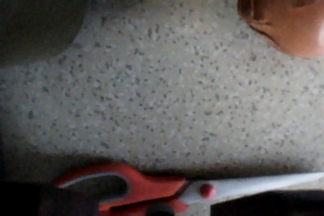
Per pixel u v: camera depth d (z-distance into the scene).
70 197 0.125
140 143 0.193
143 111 0.188
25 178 0.193
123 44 0.179
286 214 0.093
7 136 0.186
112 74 0.182
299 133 0.198
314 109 0.196
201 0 0.176
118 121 0.189
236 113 0.193
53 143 0.189
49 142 0.189
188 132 0.193
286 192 0.102
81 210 0.138
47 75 0.180
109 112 0.187
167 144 0.194
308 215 0.091
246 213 0.124
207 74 0.186
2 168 0.178
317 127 0.198
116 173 0.184
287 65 0.188
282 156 0.201
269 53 0.186
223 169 0.200
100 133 0.189
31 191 0.097
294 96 0.193
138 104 0.187
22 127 0.185
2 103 0.181
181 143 0.194
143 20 0.176
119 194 0.191
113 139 0.191
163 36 0.179
